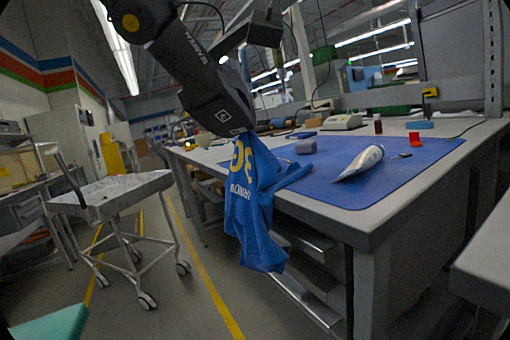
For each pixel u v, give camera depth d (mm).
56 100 3924
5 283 1738
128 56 4113
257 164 396
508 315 108
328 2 9143
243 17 1217
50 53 3755
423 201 254
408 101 796
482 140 376
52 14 3674
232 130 395
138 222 2830
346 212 251
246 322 1098
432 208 433
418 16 713
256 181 395
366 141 578
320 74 1667
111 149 5001
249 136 425
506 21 513
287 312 1116
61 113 3041
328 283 371
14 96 2698
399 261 389
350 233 228
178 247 1558
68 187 3046
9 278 1601
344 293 356
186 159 1055
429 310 622
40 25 3610
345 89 4537
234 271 1568
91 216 1055
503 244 135
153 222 2760
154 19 242
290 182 384
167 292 1431
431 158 343
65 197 1555
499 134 429
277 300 1219
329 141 681
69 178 985
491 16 498
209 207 2926
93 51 6919
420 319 603
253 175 394
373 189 287
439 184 275
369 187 296
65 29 3834
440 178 275
